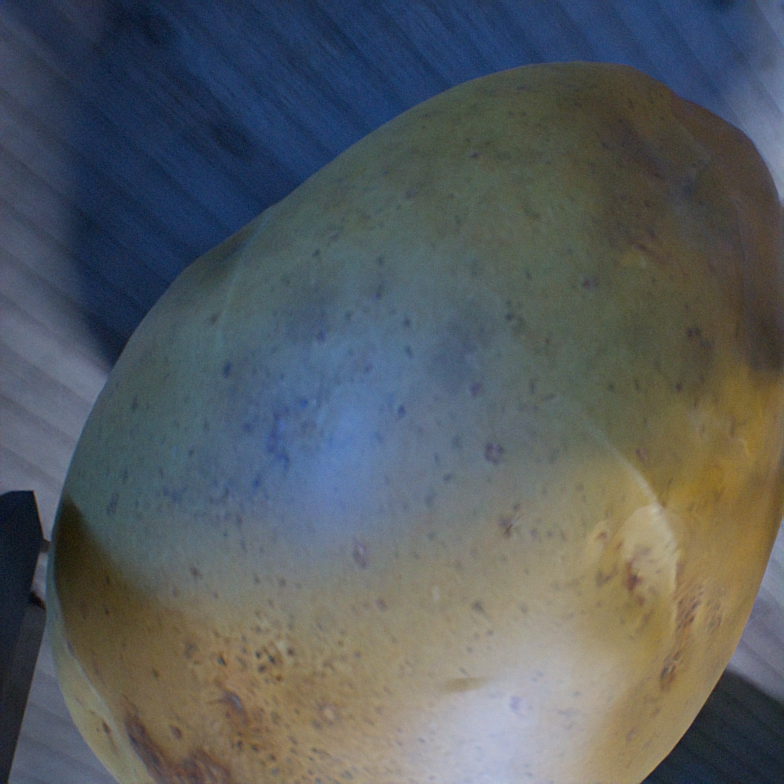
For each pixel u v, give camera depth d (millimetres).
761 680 234
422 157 104
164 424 106
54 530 125
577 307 97
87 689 123
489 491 96
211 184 144
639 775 126
